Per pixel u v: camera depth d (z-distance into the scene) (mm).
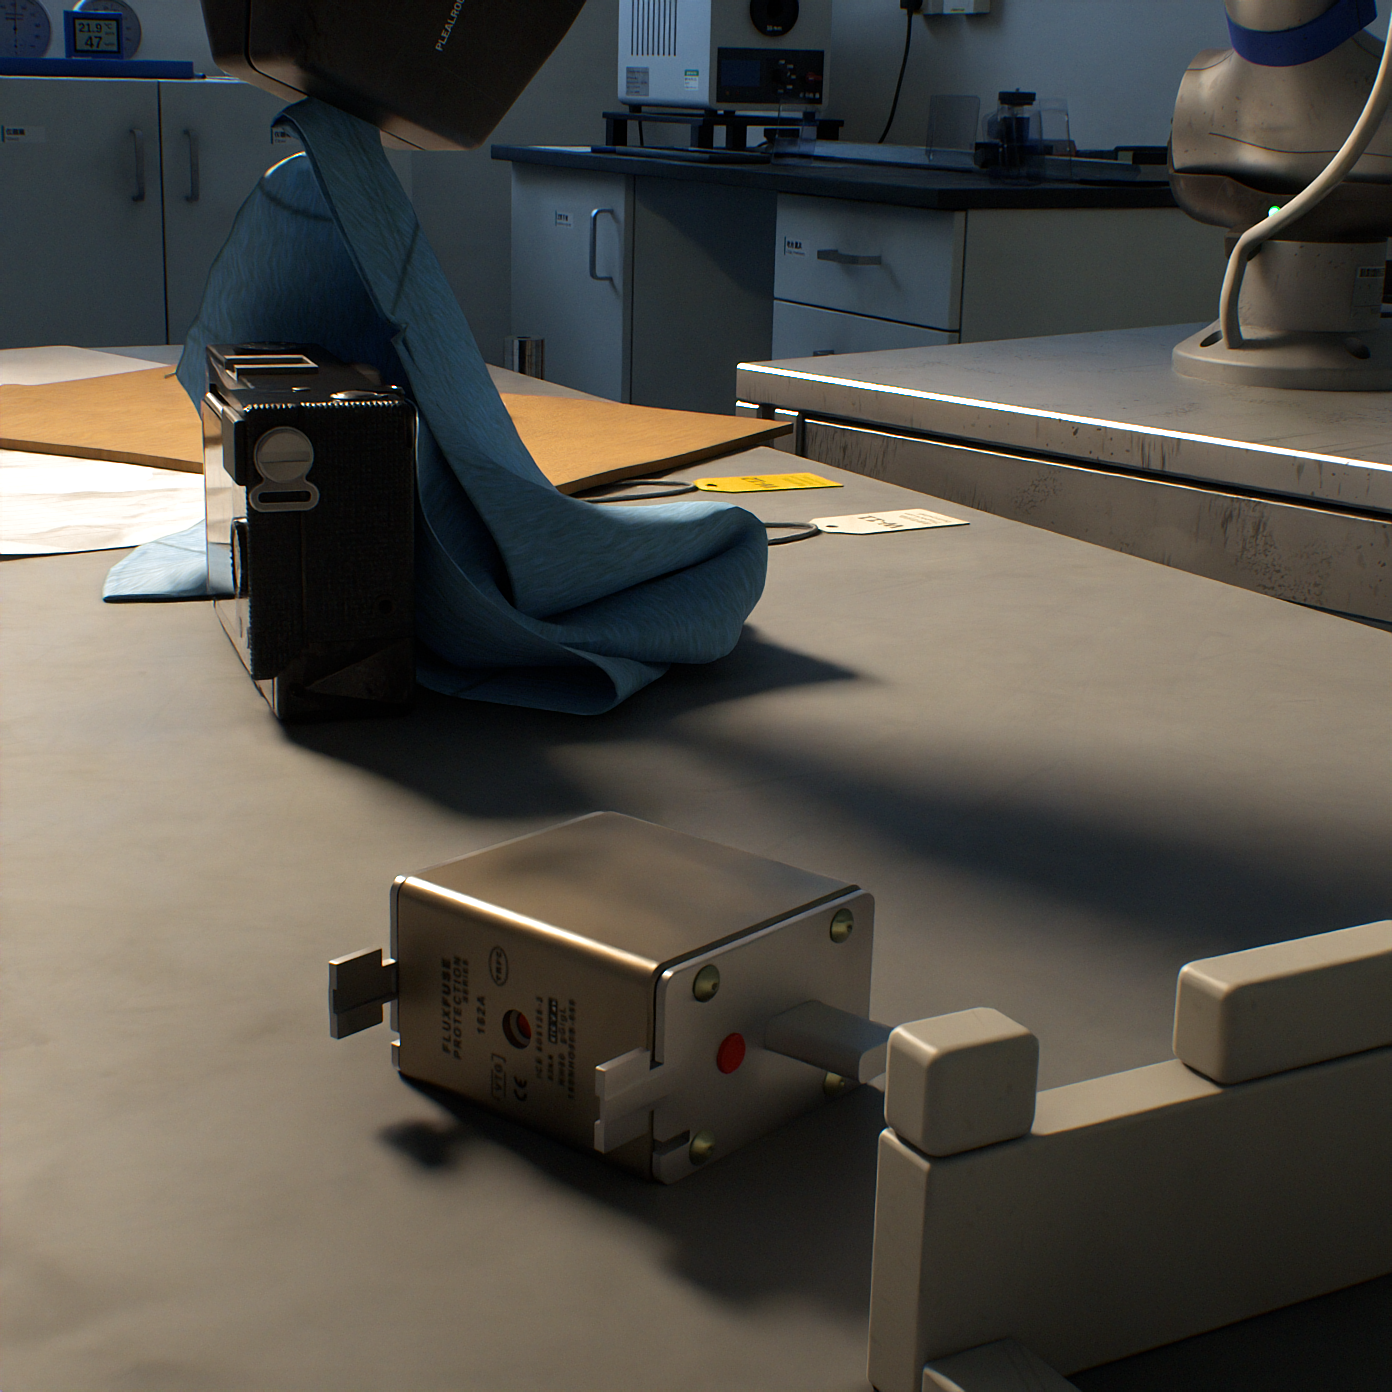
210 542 565
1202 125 966
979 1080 232
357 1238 275
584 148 3982
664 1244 276
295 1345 252
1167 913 390
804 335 3288
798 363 990
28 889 387
